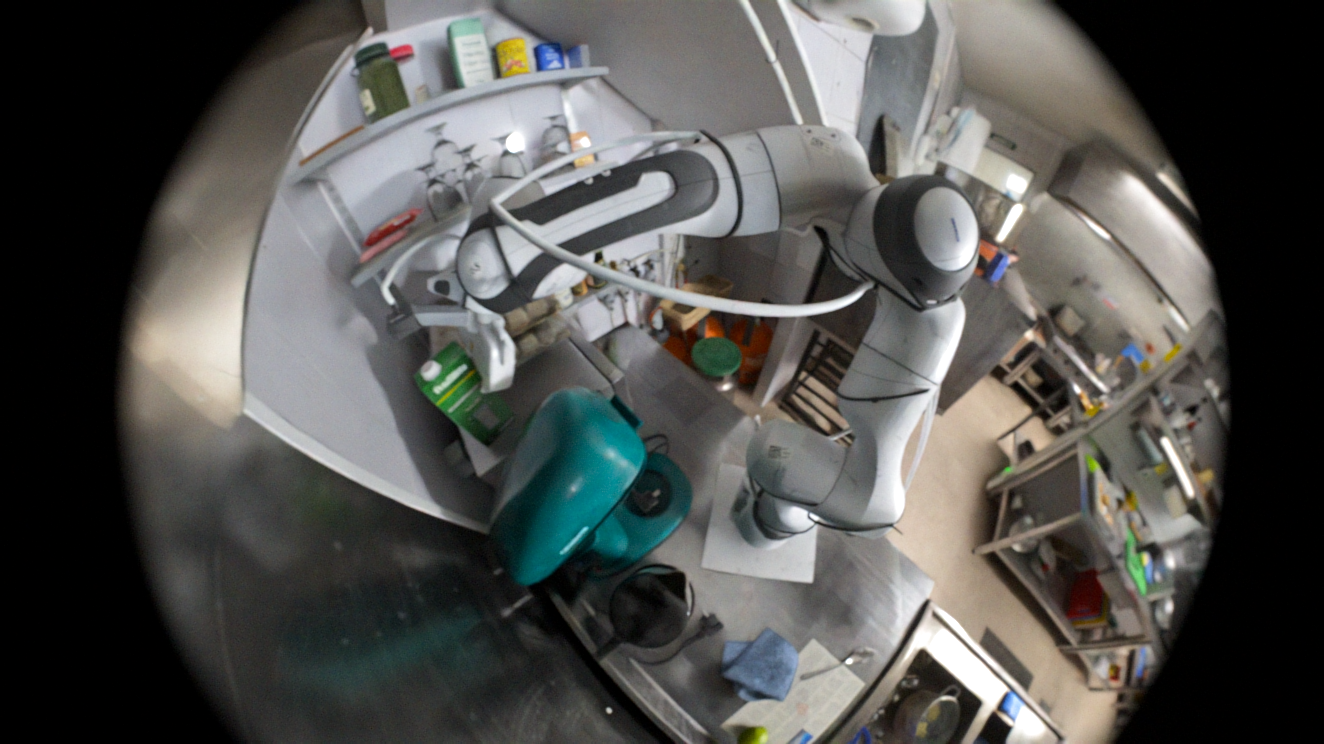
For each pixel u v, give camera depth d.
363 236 0.466
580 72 0.419
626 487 0.341
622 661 0.452
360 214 0.424
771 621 0.518
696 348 1.430
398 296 0.660
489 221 0.180
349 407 0.281
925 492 1.430
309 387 0.201
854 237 0.215
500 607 0.356
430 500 0.388
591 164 0.661
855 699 0.373
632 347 1.010
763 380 1.676
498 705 0.182
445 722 0.113
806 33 0.233
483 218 0.185
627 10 0.264
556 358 0.600
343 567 0.142
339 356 0.295
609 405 0.357
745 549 0.611
